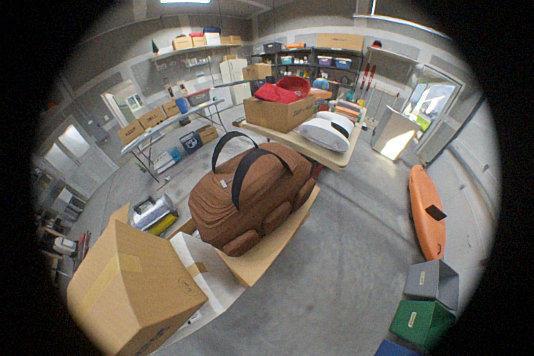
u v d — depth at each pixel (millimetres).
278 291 656
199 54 2090
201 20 1313
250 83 4075
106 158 1598
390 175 1266
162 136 2775
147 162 1915
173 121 1181
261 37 2377
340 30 1172
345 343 293
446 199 606
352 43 1108
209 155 1758
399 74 1034
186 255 311
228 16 1581
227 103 3381
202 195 222
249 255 303
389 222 854
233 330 454
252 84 4172
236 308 573
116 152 1815
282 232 343
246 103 616
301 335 411
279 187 238
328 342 334
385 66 1151
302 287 658
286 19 1549
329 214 1025
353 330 348
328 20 1110
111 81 875
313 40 1741
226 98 3236
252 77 1875
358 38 954
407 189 1057
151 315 71
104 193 1411
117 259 97
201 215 204
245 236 215
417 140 2190
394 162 1450
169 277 188
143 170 1635
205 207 204
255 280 256
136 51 896
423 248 455
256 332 449
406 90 1127
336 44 1320
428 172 1168
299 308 555
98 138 1195
